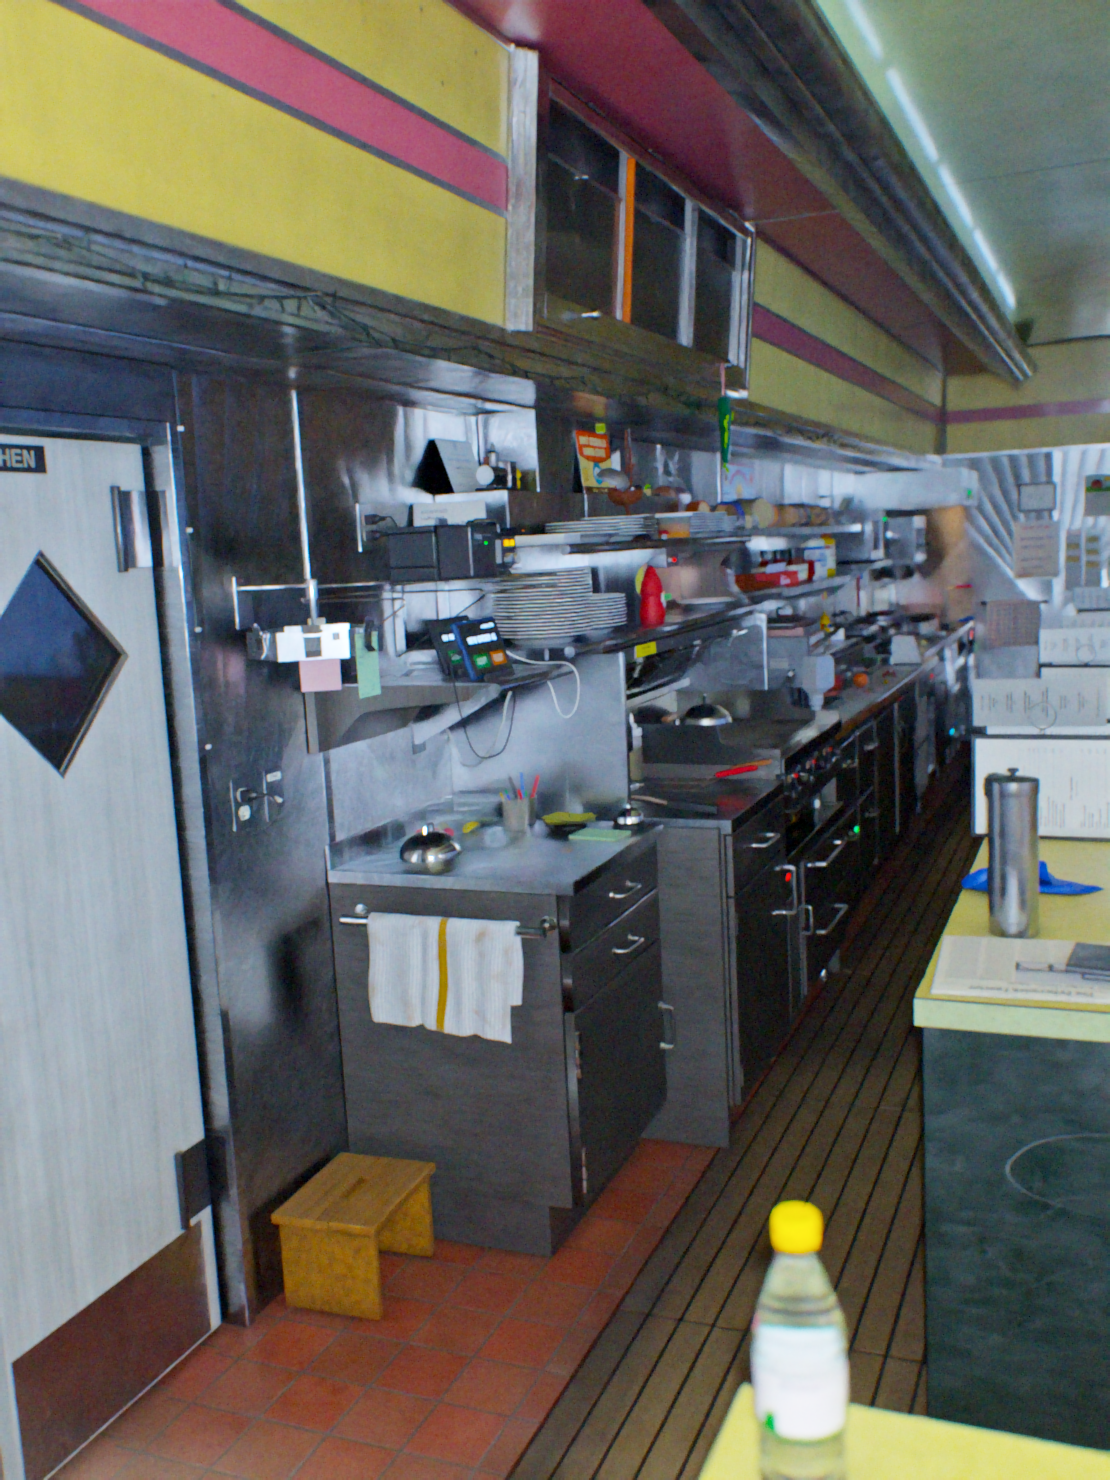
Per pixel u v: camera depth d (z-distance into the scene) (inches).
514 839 136.82
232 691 114.06
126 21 74.15
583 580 137.08
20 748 94.54
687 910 143.12
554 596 134.35
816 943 180.26
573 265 133.25
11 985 93.94
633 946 129.75
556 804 146.98
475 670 118.67
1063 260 265.68
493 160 116.40
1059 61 150.21
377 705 123.51
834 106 131.74
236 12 82.67
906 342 321.49
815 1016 183.85
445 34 106.77
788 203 179.89
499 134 117.01
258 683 117.47
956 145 180.49
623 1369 107.65
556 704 131.66
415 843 129.46
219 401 112.12
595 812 145.39
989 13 134.73
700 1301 116.71
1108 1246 78.54
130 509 104.61
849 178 154.40
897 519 370.70
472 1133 126.10
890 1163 140.23
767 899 155.28
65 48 70.24
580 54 121.16
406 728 141.72
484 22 112.20
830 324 246.82
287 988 121.90
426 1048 126.60
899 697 267.26
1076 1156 78.45
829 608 343.34
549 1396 104.70
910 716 274.83
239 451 114.70
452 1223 128.63
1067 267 273.35
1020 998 79.17
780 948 161.36
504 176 118.62
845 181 152.51
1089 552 391.27
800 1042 174.76
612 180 147.46
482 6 109.31
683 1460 96.71
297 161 90.00
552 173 126.74
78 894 99.89
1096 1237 78.72
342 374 114.95
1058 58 149.21
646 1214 132.19
